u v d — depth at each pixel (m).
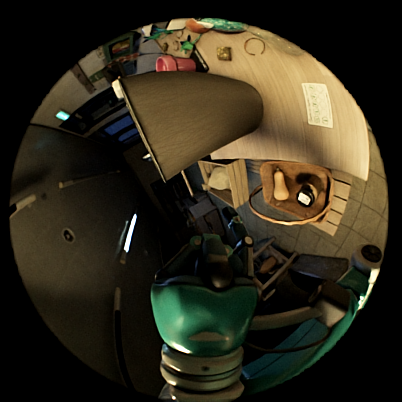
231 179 0.811
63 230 0.705
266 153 0.278
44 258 0.331
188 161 0.224
